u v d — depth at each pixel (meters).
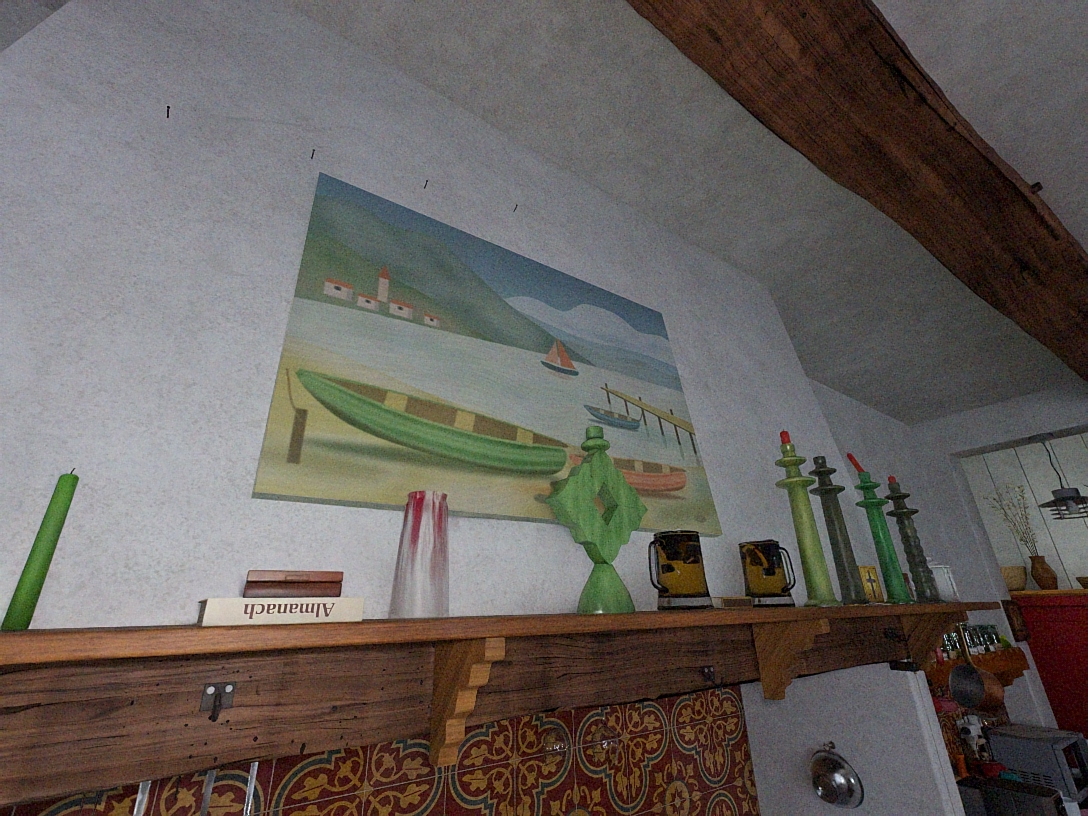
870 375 3.057
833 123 1.375
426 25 1.320
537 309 1.208
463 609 0.793
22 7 1.280
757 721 1.786
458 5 1.275
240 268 0.858
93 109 0.846
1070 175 1.702
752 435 1.567
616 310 1.405
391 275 0.998
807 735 1.636
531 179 1.555
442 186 1.285
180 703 0.551
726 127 1.568
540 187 1.563
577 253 1.499
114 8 0.971
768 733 1.744
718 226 1.954
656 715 1.611
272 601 0.495
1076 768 2.515
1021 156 1.639
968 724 2.647
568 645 0.845
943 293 2.306
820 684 1.634
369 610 0.717
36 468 0.589
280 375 0.774
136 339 0.715
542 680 0.802
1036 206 1.669
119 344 0.699
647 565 1.058
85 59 0.883
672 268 1.819
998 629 3.145
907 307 2.411
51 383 0.635
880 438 3.402
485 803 1.240
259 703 0.590
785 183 1.759
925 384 3.150
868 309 2.433
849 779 1.468
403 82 1.413
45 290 0.680
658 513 1.107
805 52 1.221
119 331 0.707
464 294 1.090
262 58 1.137
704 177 1.744
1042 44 1.328
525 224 1.416
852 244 2.028
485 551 0.863
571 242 1.510
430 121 1.395
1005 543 3.936
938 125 1.386
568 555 0.956
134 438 0.657
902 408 3.493
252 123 1.028
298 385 0.783
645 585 1.029
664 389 1.353
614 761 1.474
